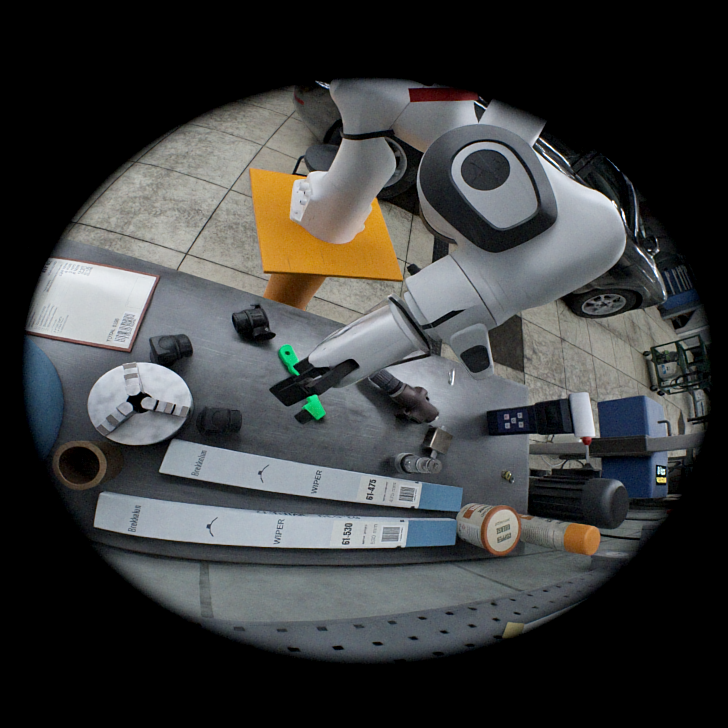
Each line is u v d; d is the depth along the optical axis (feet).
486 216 0.633
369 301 5.867
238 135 5.599
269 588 1.105
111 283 1.371
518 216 0.621
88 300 1.300
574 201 0.624
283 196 2.123
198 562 1.223
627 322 12.608
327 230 2.086
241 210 5.136
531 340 8.105
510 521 1.782
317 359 0.908
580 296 8.933
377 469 1.774
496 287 0.742
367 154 1.503
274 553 1.389
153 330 1.428
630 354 11.656
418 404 1.830
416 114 1.226
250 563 1.351
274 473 1.435
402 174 5.875
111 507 1.080
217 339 1.567
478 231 0.667
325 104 4.584
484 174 0.596
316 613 0.952
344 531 1.502
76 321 1.252
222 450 1.359
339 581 1.304
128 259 1.449
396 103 1.186
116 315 1.350
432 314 0.799
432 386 2.153
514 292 0.746
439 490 1.836
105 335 1.305
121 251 4.004
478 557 1.920
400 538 1.627
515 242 0.671
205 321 1.562
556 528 1.681
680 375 10.451
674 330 17.887
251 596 1.000
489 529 1.689
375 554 1.615
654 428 3.595
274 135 6.057
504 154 0.567
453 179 0.614
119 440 1.091
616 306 9.135
